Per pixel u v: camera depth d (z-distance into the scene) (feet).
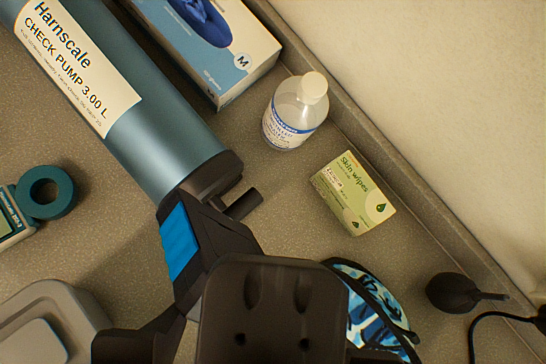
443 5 1.290
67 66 1.567
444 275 1.882
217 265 0.433
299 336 0.429
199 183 1.521
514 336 2.090
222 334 0.424
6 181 1.797
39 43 1.585
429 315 2.029
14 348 1.252
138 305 1.792
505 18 1.163
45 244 1.774
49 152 1.855
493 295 1.627
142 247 1.844
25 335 1.265
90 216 1.831
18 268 1.736
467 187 1.763
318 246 1.996
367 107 1.940
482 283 2.050
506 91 1.314
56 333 1.312
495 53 1.258
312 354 0.429
